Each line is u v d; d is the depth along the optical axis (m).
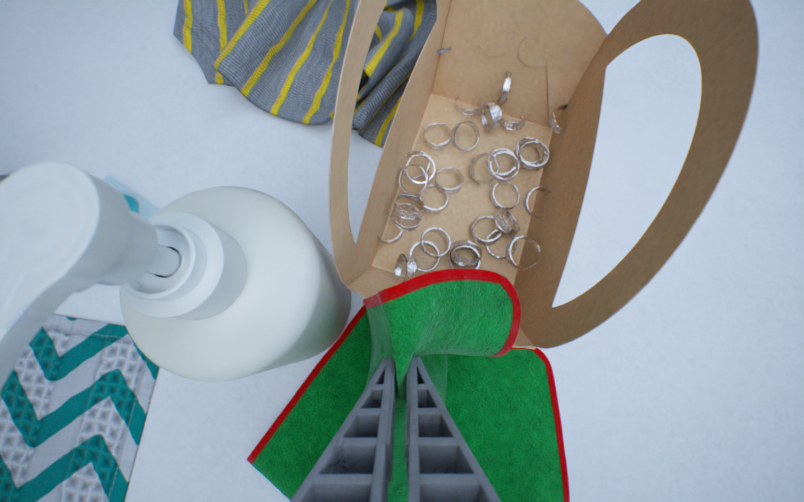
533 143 0.275
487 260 0.268
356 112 0.267
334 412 0.248
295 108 0.292
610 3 0.317
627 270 0.148
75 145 0.291
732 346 0.260
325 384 0.251
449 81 0.286
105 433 0.247
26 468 0.243
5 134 0.293
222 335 0.139
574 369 0.257
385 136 0.286
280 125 0.294
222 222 0.147
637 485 0.242
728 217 0.278
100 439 0.246
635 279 0.141
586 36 0.238
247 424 0.250
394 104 0.291
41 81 0.303
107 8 0.317
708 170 0.127
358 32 0.134
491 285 0.169
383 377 0.147
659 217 0.143
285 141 0.292
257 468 0.235
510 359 0.256
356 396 0.250
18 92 0.301
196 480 0.243
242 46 0.269
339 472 0.114
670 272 0.270
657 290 0.268
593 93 0.238
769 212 0.279
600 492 0.241
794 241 0.275
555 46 0.249
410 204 0.270
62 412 0.249
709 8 0.155
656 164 0.287
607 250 0.274
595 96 0.235
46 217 0.077
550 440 0.245
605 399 0.253
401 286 0.145
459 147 0.288
